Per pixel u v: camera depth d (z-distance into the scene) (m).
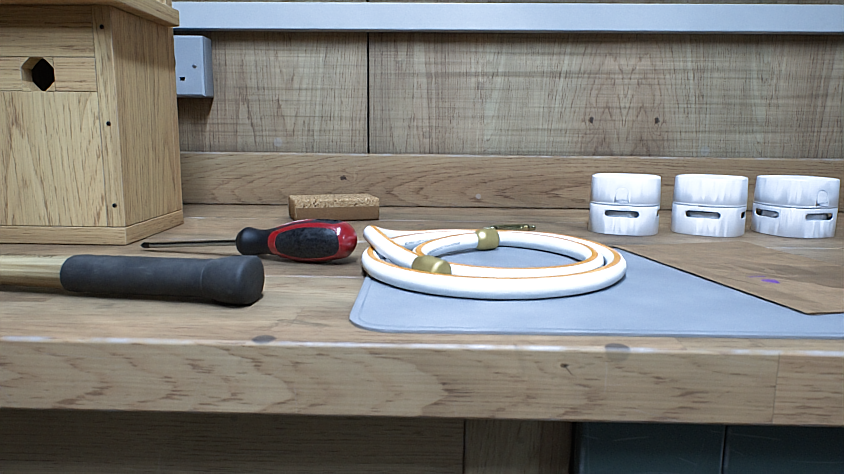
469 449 0.420
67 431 0.428
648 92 0.968
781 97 0.963
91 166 0.632
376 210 0.836
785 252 0.633
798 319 0.405
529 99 0.974
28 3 0.603
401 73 0.973
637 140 0.980
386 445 0.423
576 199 0.974
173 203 0.760
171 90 0.750
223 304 0.435
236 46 0.973
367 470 0.427
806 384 0.355
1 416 0.428
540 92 0.972
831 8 0.917
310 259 0.563
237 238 0.579
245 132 0.995
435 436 0.421
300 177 0.980
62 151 0.630
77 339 0.363
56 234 0.645
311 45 0.970
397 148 0.993
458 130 0.985
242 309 0.423
